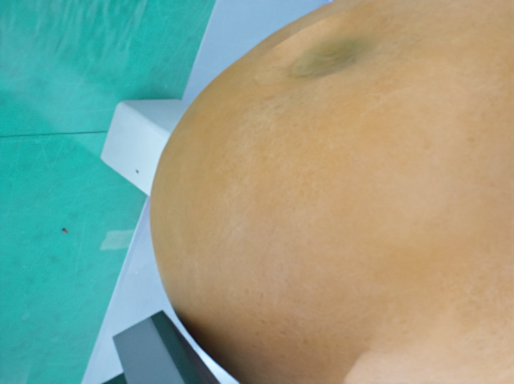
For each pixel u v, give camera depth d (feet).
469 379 0.314
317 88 0.335
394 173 0.304
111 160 1.590
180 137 0.365
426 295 0.301
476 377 0.314
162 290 1.948
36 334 1.782
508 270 0.299
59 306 1.775
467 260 0.299
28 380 1.849
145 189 1.537
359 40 0.362
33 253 1.649
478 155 0.305
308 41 0.380
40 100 1.460
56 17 1.387
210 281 0.335
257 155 0.326
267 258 0.316
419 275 0.300
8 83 1.405
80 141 1.561
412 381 0.315
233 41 1.646
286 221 0.312
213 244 0.331
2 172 1.499
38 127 1.489
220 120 0.350
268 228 0.316
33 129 1.485
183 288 0.352
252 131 0.333
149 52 1.538
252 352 0.336
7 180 1.515
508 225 0.299
